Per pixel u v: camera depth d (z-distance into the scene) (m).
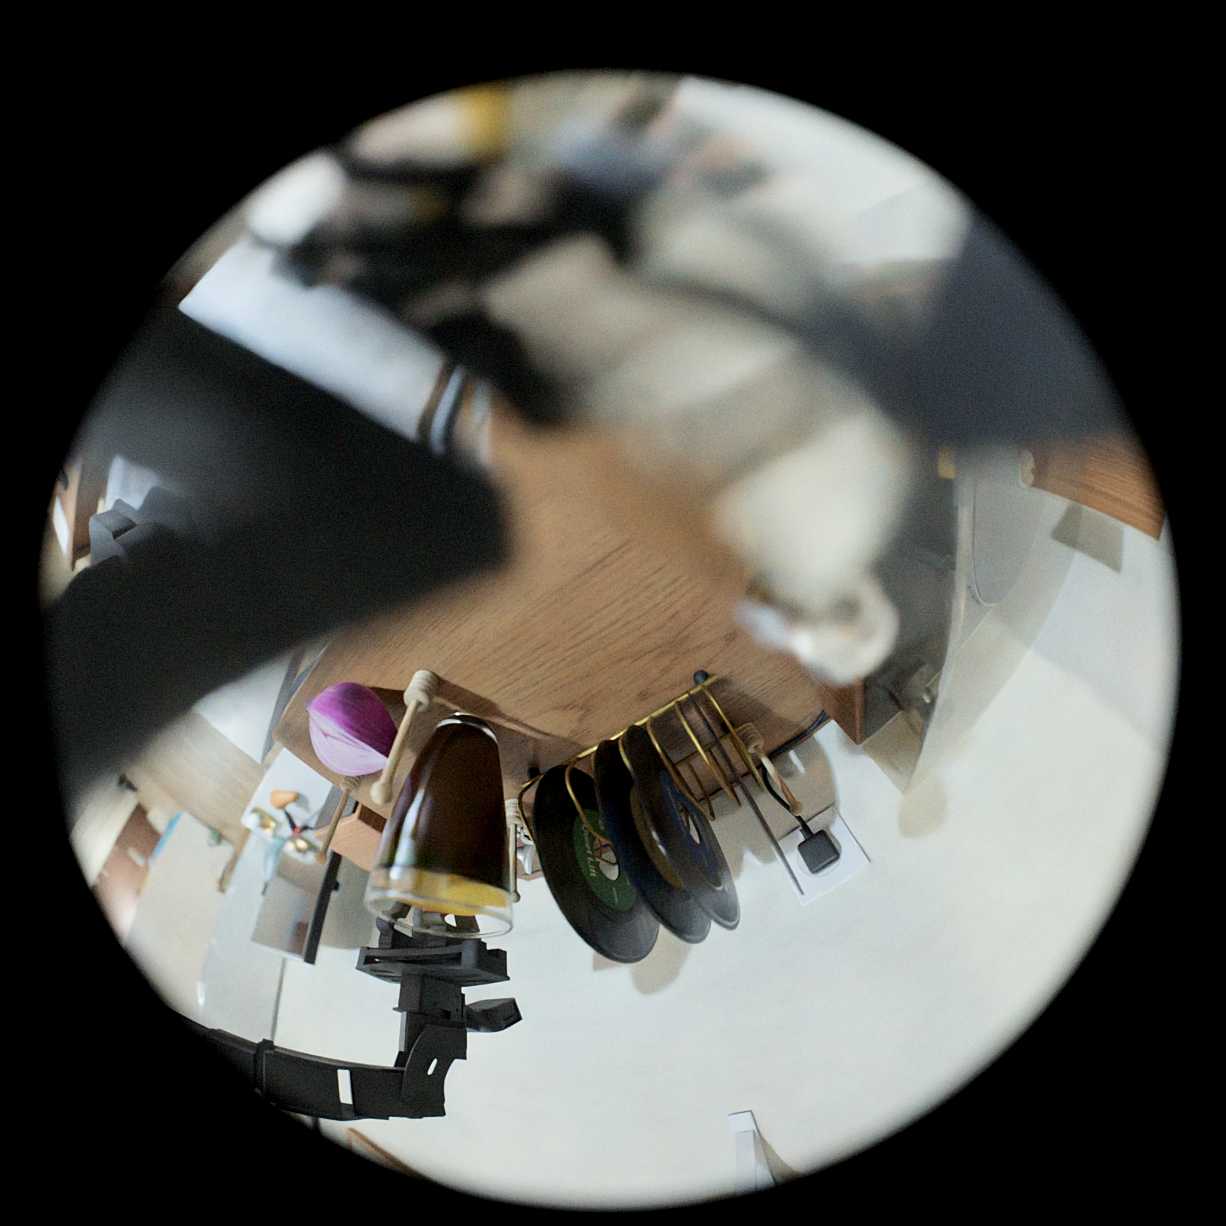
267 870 0.614
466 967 0.138
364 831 0.328
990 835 0.143
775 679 0.291
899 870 0.195
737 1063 0.126
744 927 0.250
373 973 0.140
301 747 0.235
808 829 0.273
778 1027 0.142
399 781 0.275
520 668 0.236
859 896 0.204
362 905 0.583
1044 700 0.159
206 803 1.186
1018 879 0.091
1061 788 0.098
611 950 0.149
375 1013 0.287
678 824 0.187
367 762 0.196
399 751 0.162
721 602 0.239
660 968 0.255
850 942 0.175
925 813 0.213
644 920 0.203
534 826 0.181
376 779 0.269
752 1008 0.173
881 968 0.134
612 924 0.170
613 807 0.181
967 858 0.149
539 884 0.430
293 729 0.224
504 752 0.274
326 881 0.341
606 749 0.234
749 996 0.185
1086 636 0.125
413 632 0.207
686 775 0.337
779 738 0.340
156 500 0.118
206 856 1.145
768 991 0.180
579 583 0.213
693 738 0.209
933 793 0.220
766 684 0.291
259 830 0.725
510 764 0.283
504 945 0.362
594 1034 0.208
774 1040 0.132
